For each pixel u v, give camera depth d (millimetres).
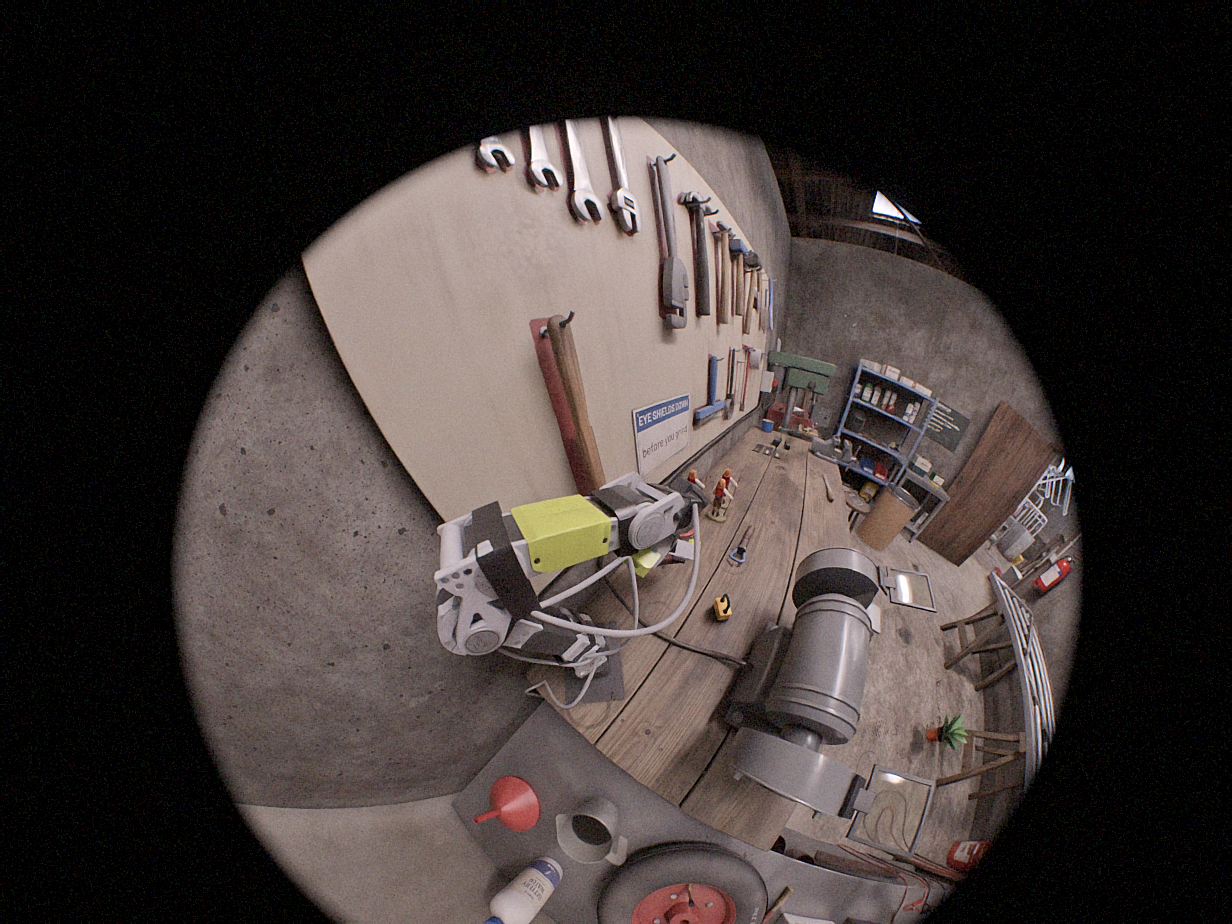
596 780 393
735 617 472
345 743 117
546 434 244
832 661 193
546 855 260
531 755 435
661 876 186
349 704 131
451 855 174
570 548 178
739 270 251
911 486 1287
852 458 821
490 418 178
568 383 194
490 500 228
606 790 376
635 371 292
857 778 93
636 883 179
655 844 278
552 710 512
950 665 585
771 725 308
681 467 611
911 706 640
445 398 130
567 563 187
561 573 428
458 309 82
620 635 185
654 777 298
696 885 173
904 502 997
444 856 159
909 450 1095
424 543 193
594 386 255
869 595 246
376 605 159
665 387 372
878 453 1432
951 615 816
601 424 306
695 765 302
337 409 61
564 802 357
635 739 347
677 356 344
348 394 63
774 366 1021
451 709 303
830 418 1630
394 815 160
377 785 156
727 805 242
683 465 616
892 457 1313
